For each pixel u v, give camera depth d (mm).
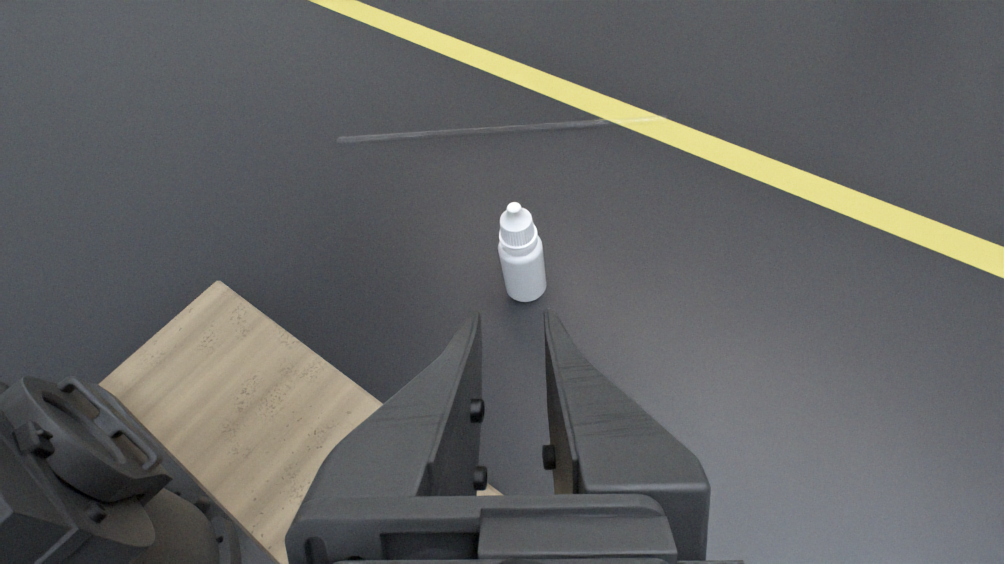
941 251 296
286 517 246
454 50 433
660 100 379
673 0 437
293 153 391
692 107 373
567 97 391
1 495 107
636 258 314
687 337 285
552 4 452
